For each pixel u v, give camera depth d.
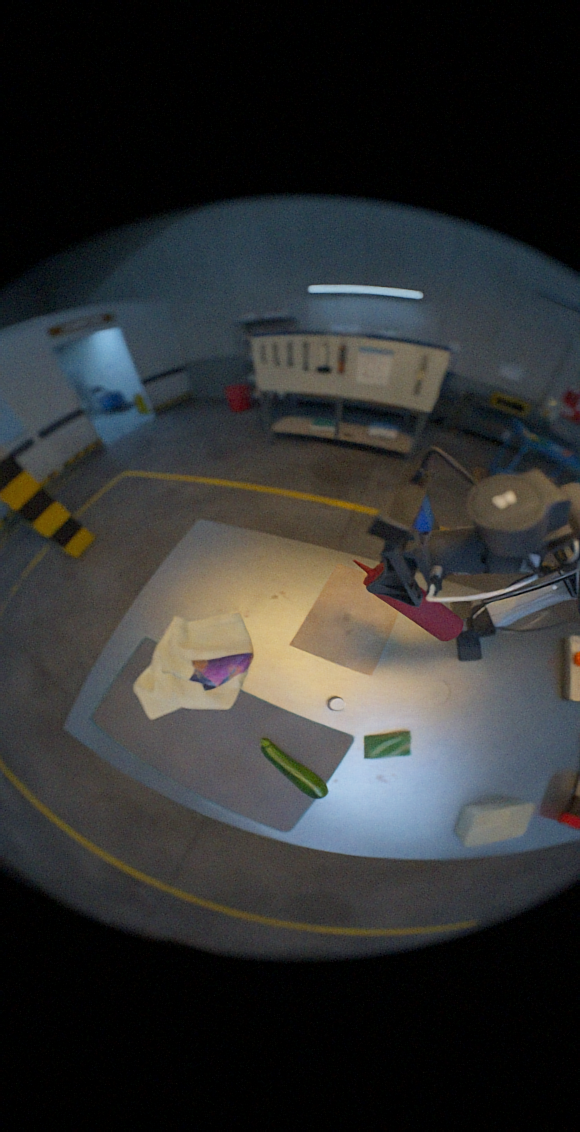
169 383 3.440
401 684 0.520
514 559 0.173
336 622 0.606
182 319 2.334
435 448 0.168
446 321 1.643
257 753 0.440
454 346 1.982
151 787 0.374
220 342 2.840
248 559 0.716
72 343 2.542
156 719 0.473
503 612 0.412
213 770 0.412
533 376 1.806
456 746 0.424
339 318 2.103
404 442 2.308
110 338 2.608
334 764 0.423
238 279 1.543
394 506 0.183
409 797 0.364
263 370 1.707
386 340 1.164
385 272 1.148
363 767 0.418
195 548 0.744
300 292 1.742
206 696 0.485
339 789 0.390
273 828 0.331
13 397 1.294
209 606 0.638
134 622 0.612
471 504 0.149
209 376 3.633
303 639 0.584
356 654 0.561
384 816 0.340
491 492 0.140
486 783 0.353
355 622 0.605
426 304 1.487
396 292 1.323
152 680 0.514
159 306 1.895
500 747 0.403
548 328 0.977
